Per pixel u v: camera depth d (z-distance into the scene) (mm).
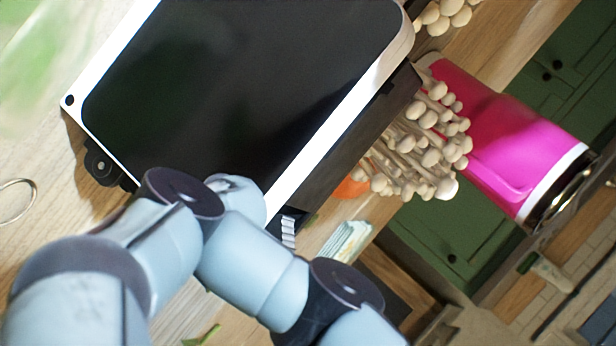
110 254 99
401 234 2802
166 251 110
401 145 485
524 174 612
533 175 609
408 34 317
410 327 2915
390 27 310
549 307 3144
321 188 392
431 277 3332
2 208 387
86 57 358
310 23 324
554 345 3104
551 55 2753
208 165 330
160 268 107
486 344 3203
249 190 149
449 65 672
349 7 318
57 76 352
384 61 314
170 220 117
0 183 373
